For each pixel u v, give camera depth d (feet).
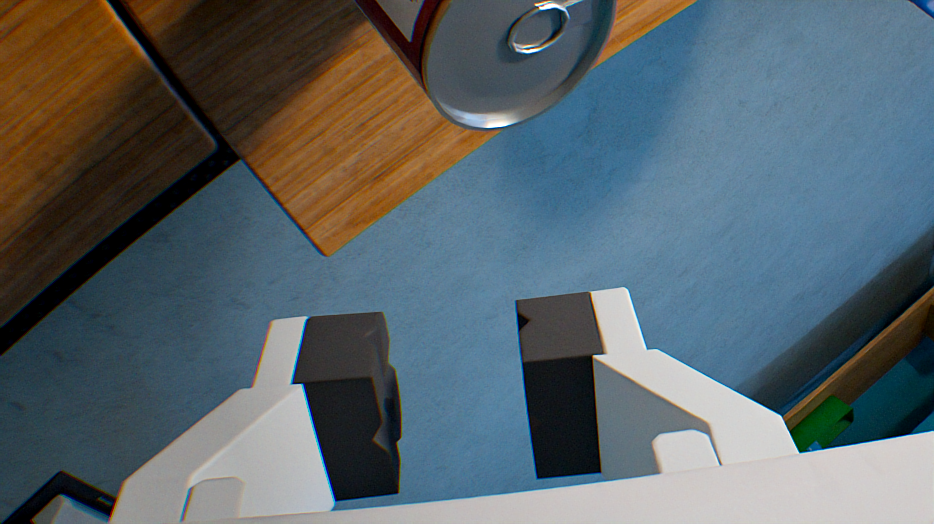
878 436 14.662
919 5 4.606
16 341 3.949
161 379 5.002
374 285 6.066
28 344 4.036
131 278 4.410
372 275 5.989
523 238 7.008
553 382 0.347
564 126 6.518
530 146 6.386
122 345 4.606
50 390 4.318
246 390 0.300
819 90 8.811
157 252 4.464
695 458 0.293
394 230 5.886
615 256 8.149
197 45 1.014
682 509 0.237
